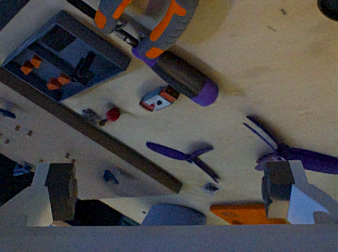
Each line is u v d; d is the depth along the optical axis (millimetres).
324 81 476
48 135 856
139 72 598
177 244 182
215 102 588
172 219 959
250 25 450
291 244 181
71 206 228
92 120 771
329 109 511
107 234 186
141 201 1046
